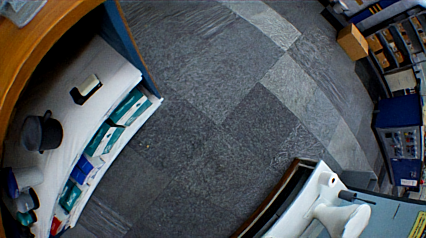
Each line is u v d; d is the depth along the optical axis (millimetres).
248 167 1068
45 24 59
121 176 812
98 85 363
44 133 217
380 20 1428
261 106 1142
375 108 1777
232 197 1013
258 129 1117
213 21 1102
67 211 459
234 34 1144
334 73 1488
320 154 1290
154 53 947
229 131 1053
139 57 347
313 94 1325
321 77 1396
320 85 1374
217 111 1042
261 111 1138
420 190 2406
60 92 315
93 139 526
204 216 940
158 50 957
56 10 63
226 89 1075
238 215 1011
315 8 1634
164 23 981
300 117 1246
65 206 452
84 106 350
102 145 572
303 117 1257
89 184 629
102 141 552
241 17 1188
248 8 1229
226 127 1050
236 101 1088
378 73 2121
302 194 841
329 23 1676
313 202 868
